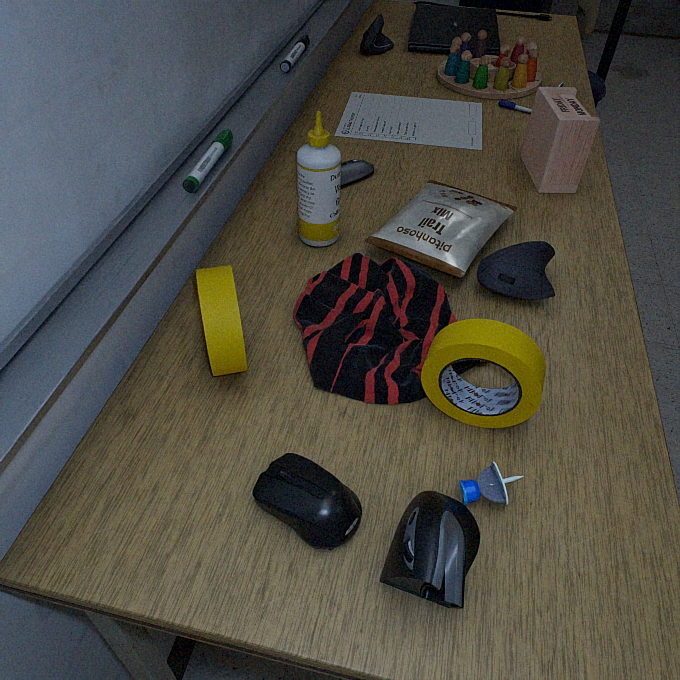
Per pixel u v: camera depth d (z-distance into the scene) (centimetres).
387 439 61.0
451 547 48.9
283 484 53.7
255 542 52.7
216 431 61.4
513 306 76.6
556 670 45.6
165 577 50.3
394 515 54.8
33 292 50.3
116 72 56.6
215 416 62.8
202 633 47.3
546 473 58.4
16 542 52.3
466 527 52.5
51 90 48.2
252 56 90.6
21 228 47.6
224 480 57.2
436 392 61.1
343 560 51.6
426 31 149.2
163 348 69.9
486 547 52.7
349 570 51.0
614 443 61.2
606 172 102.8
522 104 123.2
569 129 89.7
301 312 74.1
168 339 71.0
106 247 59.0
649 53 363.5
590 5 217.4
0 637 56.2
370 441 60.8
